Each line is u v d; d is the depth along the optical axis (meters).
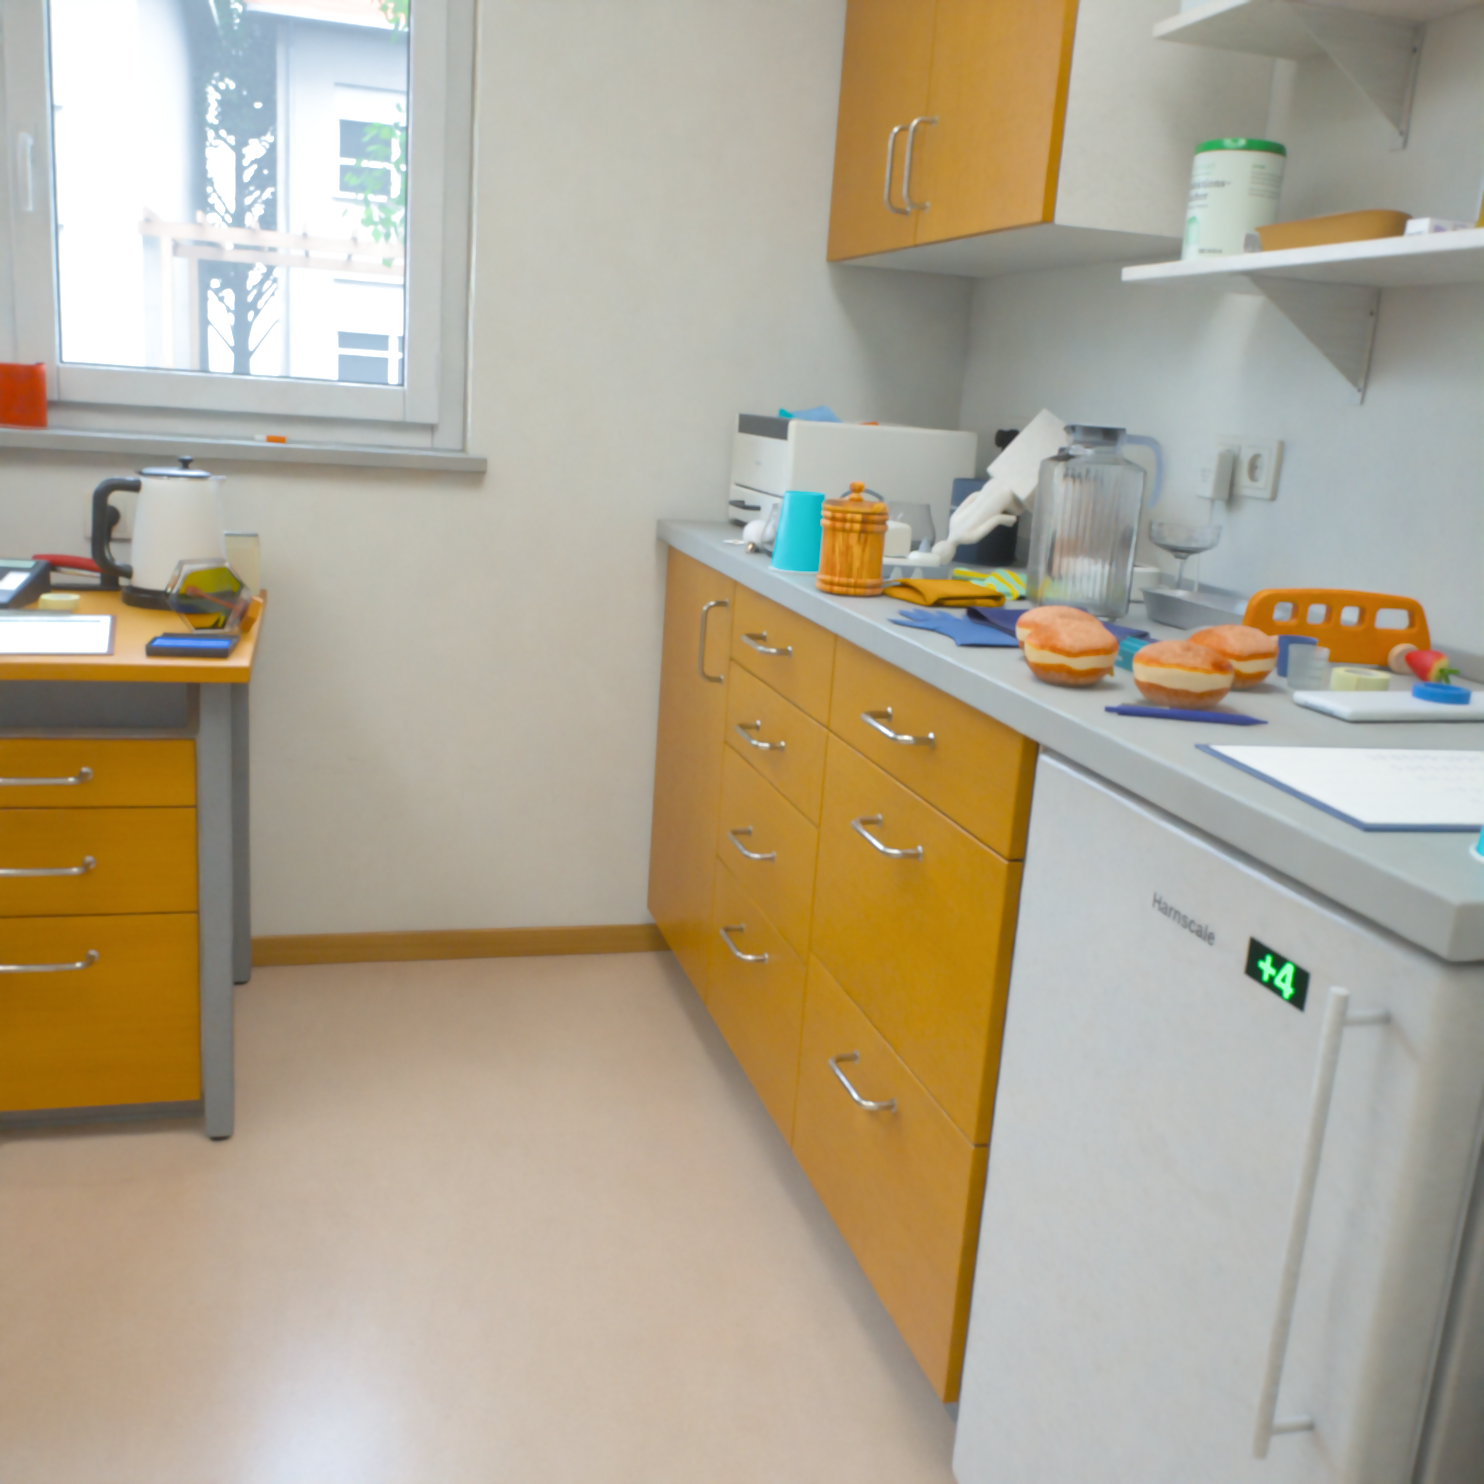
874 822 1.774
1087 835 1.302
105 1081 2.166
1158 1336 1.190
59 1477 1.540
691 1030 2.715
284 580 2.710
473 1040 2.611
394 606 2.775
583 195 2.686
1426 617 1.726
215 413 2.721
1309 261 1.591
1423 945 0.871
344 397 2.751
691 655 2.680
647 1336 1.836
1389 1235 0.936
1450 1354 0.971
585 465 2.806
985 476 2.869
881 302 2.882
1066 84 1.934
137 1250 1.936
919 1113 1.660
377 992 2.781
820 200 2.802
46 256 2.564
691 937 2.672
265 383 2.709
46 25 2.501
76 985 2.121
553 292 2.713
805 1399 1.742
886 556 2.162
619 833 3.006
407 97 2.687
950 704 1.583
